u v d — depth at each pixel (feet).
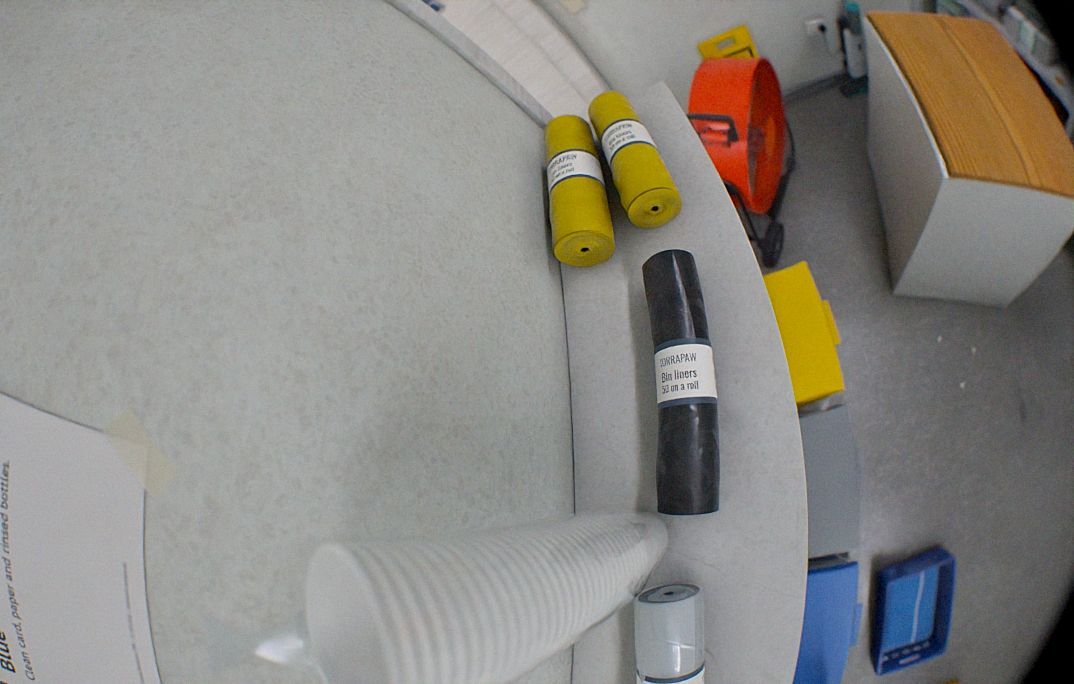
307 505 0.495
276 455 0.485
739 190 3.352
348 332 0.650
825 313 2.105
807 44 2.937
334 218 0.683
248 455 0.450
